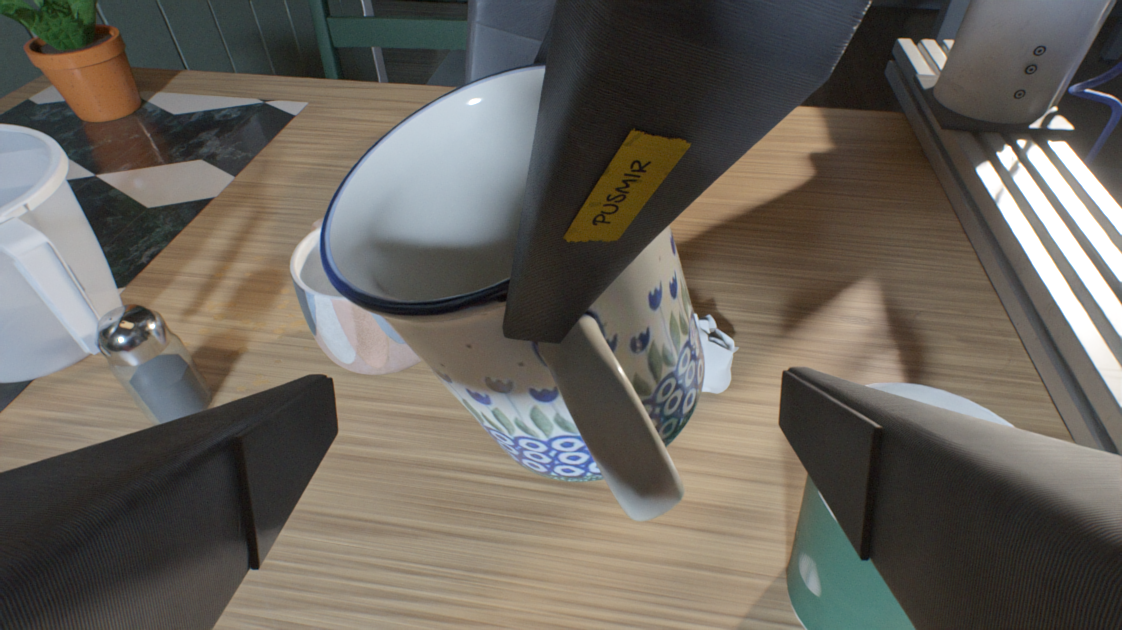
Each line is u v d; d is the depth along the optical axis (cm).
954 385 40.6
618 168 8.7
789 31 7.1
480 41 17.8
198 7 106.4
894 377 41.2
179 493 7.0
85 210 56.4
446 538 33.8
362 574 32.5
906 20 285.2
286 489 9.4
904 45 69.5
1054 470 6.3
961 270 48.7
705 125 8.1
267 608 31.4
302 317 46.2
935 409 8.5
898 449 7.7
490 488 35.9
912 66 65.8
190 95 72.7
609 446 12.7
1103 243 44.3
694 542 33.4
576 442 17.6
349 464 37.2
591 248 10.4
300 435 9.9
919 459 7.3
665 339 16.7
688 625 30.4
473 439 38.3
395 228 18.1
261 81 75.5
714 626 30.4
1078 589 5.1
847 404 9.1
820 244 51.3
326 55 116.1
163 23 99.5
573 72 7.9
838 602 26.0
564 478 19.6
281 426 9.3
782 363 42.2
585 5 7.4
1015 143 54.4
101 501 6.0
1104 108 222.3
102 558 5.8
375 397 40.8
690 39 6.9
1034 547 5.6
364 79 166.8
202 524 7.4
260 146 64.1
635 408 12.7
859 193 56.4
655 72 7.3
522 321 12.1
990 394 40.1
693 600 31.3
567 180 9.0
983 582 6.2
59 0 60.5
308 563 33.0
